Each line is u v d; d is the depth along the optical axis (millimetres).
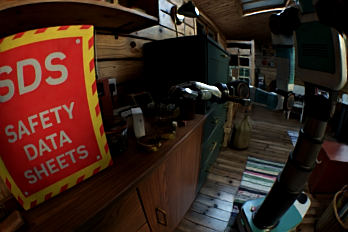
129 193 240
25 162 131
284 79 427
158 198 370
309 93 309
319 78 221
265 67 3984
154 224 379
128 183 245
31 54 117
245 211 581
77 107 212
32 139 145
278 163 1179
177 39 630
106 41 556
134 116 392
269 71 3944
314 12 132
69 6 228
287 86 425
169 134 410
